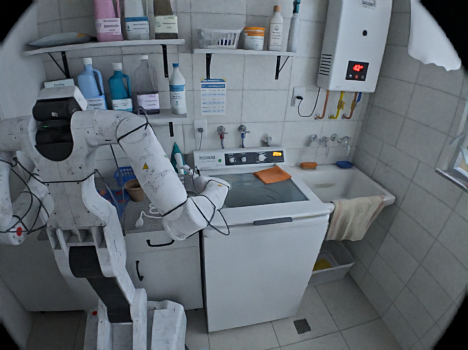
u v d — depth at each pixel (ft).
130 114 2.003
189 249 3.971
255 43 3.666
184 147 4.873
